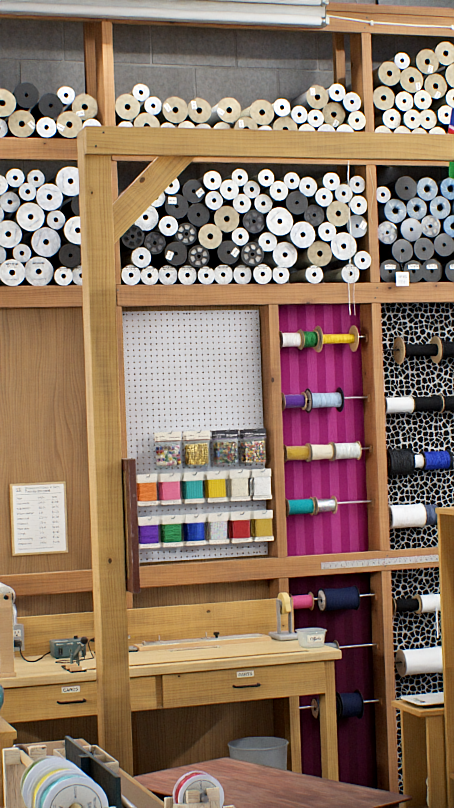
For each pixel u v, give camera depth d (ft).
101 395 16.567
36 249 21.598
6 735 12.088
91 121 21.802
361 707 22.949
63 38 23.434
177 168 16.961
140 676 20.108
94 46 22.893
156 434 22.225
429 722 17.130
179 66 23.980
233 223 22.480
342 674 23.289
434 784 17.133
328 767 20.902
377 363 23.095
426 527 23.757
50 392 22.036
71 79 23.451
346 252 23.000
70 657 20.278
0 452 21.803
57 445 22.051
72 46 23.466
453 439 23.919
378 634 23.223
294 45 24.556
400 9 23.304
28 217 21.800
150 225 22.125
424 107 23.400
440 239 23.426
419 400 23.407
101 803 8.551
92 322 16.553
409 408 23.357
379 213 23.410
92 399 16.547
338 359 23.370
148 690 20.119
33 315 21.984
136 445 22.402
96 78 22.292
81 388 22.173
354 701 22.930
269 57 24.424
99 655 16.605
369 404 23.272
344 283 22.959
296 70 24.566
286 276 22.630
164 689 20.184
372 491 23.268
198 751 22.593
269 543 22.871
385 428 23.577
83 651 20.996
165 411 22.445
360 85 23.211
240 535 22.378
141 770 22.328
